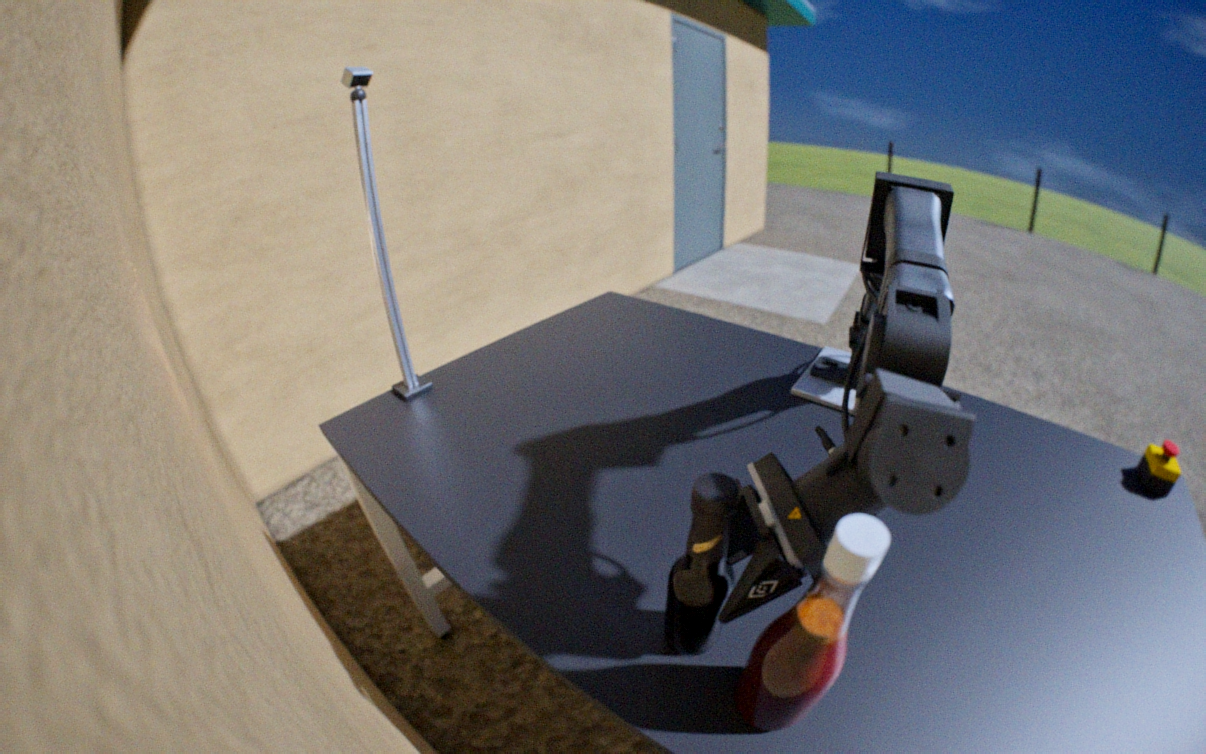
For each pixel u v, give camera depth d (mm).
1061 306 3066
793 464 609
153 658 73
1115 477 461
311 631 544
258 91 1078
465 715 852
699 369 855
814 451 629
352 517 1428
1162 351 2196
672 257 3575
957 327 2665
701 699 333
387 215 1661
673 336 984
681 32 2876
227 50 925
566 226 2528
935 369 271
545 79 2075
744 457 630
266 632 257
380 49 1374
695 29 3006
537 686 937
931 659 323
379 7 1289
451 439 687
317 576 1184
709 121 3531
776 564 303
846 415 327
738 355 899
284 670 223
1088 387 1879
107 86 360
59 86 112
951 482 204
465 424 722
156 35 697
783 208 6543
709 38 3197
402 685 905
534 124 2120
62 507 65
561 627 408
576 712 876
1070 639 279
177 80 830
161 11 668
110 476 119
